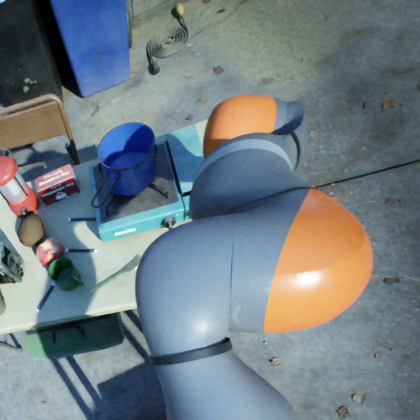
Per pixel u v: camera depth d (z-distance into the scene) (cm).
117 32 184.6
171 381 33.5
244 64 187.7
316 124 161.6
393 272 130.9
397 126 148.9
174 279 32.3
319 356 129.4
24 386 167.9
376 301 129.5
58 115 119.5
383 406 118.7
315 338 131.8
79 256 98.4
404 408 116.9
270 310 28.8
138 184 82.2
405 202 137.8
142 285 35.5
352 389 122.9
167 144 94.5
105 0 170.1
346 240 26.9
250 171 38.1
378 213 139.6
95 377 156.7
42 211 109.4
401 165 143.0
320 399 124.9
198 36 206.4
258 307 29.0
